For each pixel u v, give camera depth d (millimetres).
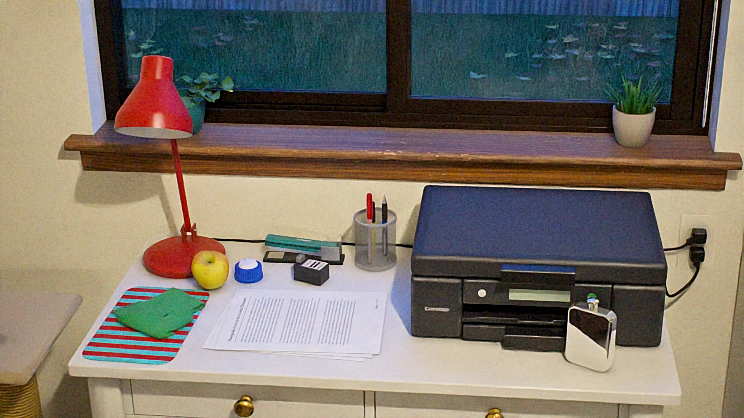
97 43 2413
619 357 2013
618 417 1984
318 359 2020
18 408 2184
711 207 2324
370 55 6153
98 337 2092
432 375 1970
